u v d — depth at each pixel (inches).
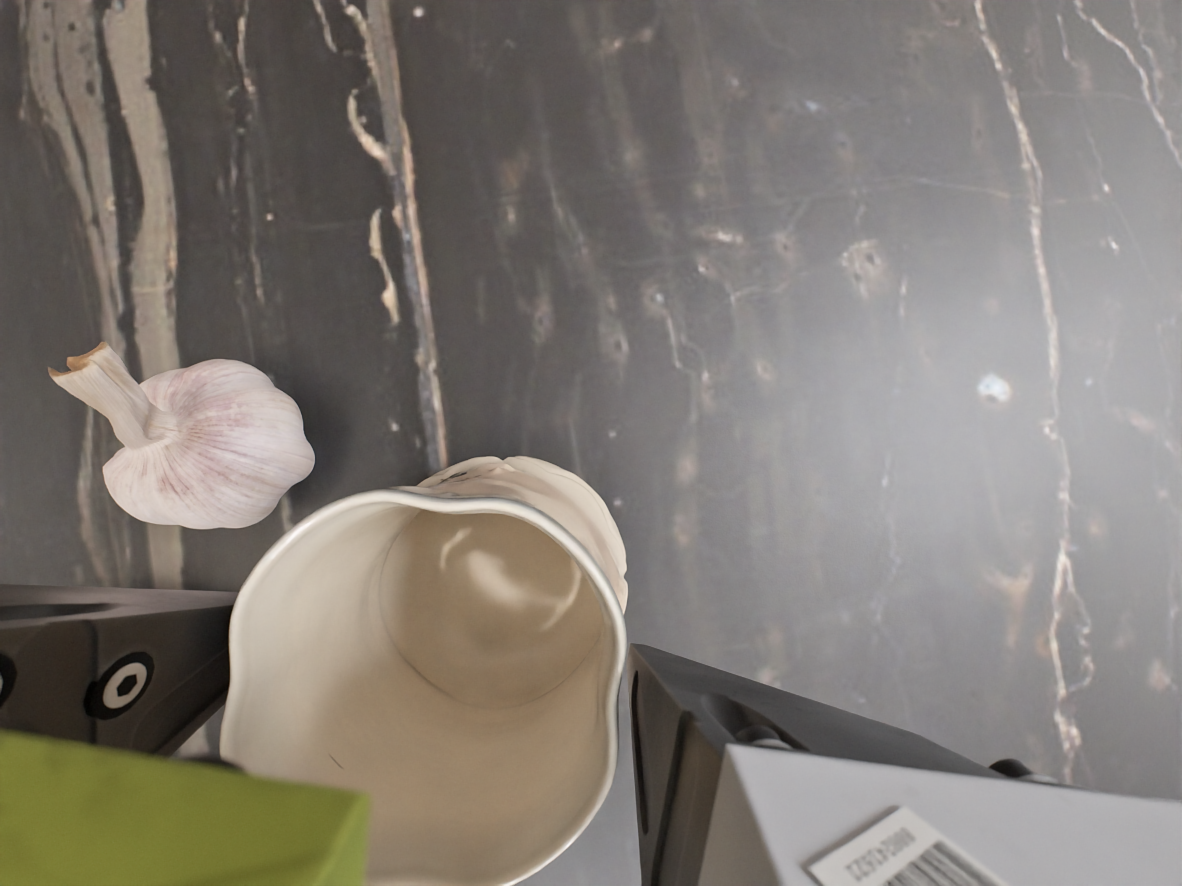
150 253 6.70
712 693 2.51
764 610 6.65
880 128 7.06
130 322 6.65
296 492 6.58
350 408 6.66
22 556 6.45
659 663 3.21
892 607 6.70
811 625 6.66
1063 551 6.79
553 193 6.89
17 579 6.43
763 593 6.66
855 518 6.75
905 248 6.97
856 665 6.64
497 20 7.00
